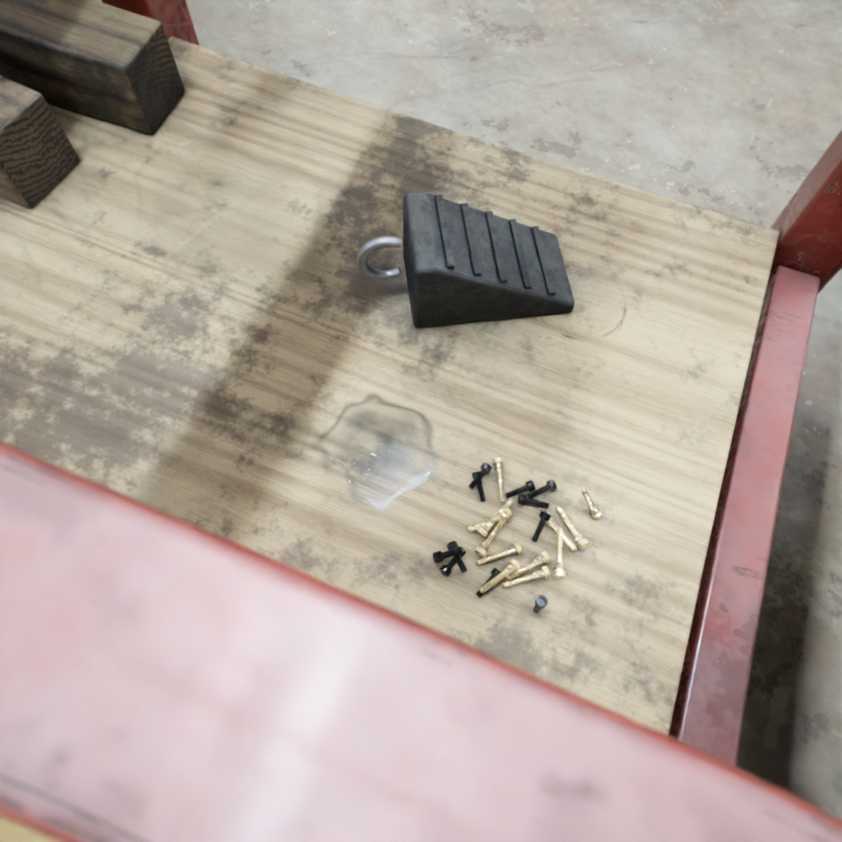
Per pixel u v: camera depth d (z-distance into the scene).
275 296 0.566
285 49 1.042
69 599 0.093
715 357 0.552
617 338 0.557
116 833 0.082
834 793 0.608
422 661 0.091
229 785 0.084
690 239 0.608
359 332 0.552
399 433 0.511
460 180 0.633
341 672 0.090
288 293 0.568
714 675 0.457
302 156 0.641
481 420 0.519
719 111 1.007
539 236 0.569
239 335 0.547
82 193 0.610
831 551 0.706
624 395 0.533
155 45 0.612
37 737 0.086
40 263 0.573
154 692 0.088
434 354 0.545
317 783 0.084
